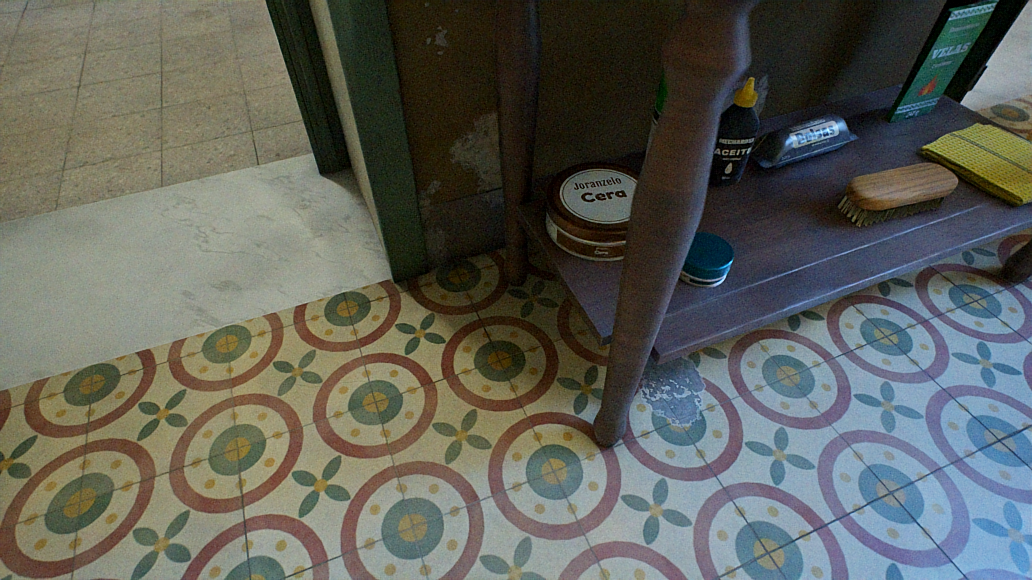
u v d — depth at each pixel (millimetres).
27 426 820
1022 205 822
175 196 1171
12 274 1024
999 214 810
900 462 773
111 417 828
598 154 989
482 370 879
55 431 814
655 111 748
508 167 800
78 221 1121
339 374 876
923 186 776
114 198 1168
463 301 973
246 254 1054
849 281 726
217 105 1411
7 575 687
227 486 758
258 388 860
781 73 1020
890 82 1160
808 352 896
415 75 758
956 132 925
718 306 700
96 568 691
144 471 773
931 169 803
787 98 1074
